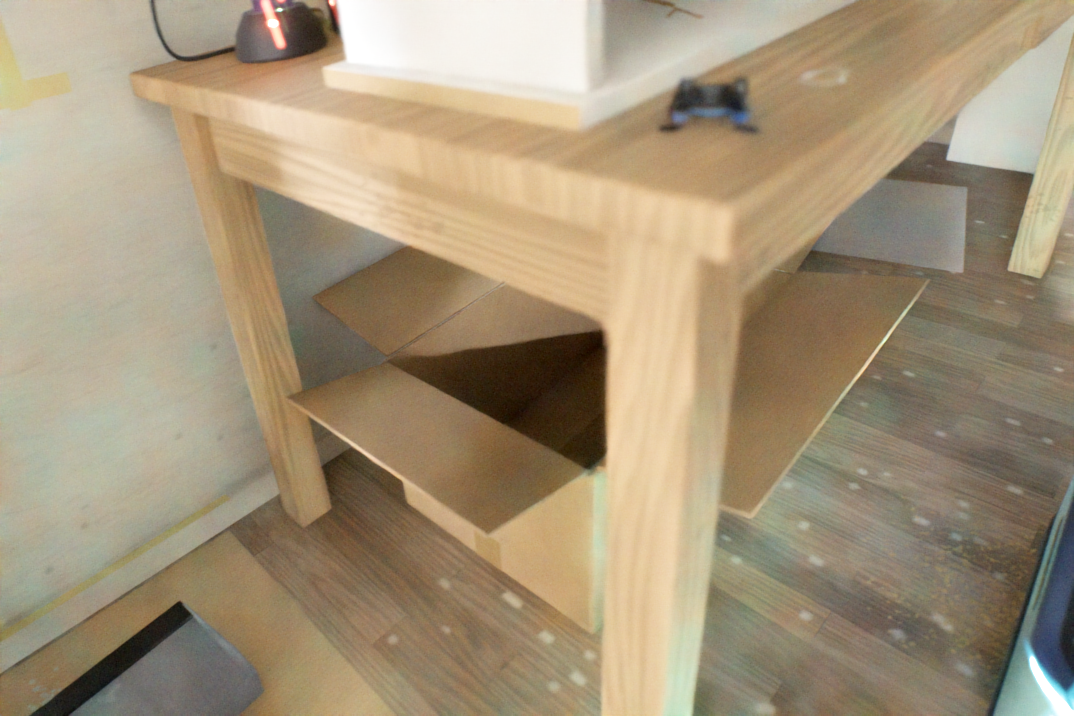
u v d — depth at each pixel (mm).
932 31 558
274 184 800
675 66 511
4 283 878
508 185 444
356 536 1144
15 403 928
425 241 622
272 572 1103
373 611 1017
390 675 928
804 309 987
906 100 460
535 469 810
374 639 977
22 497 968
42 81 842
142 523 1104
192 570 1125
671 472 474
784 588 952
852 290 994
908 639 864
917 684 816
